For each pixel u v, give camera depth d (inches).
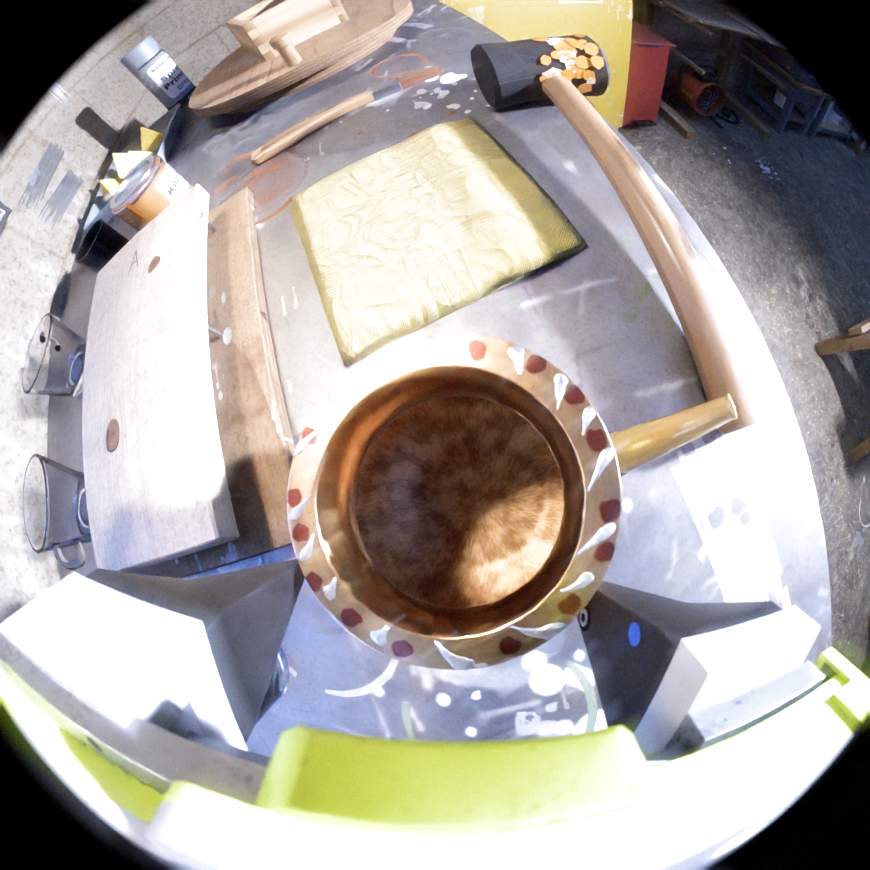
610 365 7.86
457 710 7.21
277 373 9.49
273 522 8.36
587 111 7.57
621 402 7.69
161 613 2.05
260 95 11.45
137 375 8.16
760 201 39.71
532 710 6.88
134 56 9.50
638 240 8.18
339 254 9.65
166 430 7.54
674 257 6.80
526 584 4.10
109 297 9.40
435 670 7.50
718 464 6.98
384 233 9.47
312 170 10.89
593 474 3.62
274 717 7.98
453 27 11.80
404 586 6.55
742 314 7.31
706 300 6.52
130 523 7.44
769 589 6.12
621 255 8.21
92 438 8.36
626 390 7.70
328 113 10.95
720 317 6.45
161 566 8.95
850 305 33.67
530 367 3.94
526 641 3.46
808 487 6.25
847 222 34.46
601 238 8.38
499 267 8.60
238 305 9.75
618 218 8.38
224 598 2.67
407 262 9.14
